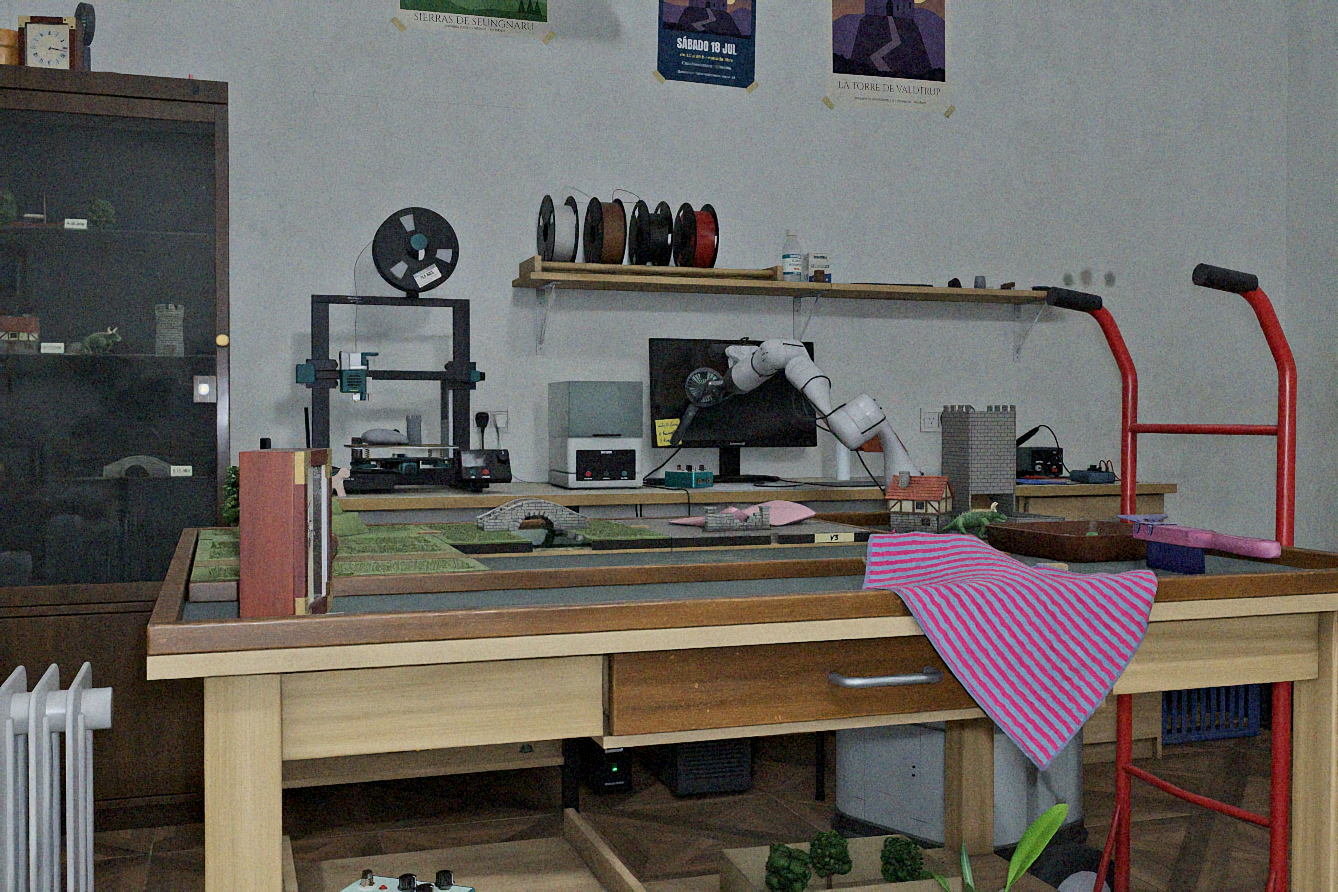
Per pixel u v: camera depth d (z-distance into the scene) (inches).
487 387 141.30
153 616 41.14
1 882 61.34
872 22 154.96
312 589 47.77
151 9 129.82
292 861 53.50
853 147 154.61
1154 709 141.46
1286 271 175.15
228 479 59.64
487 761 119.75
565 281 135.80
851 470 155.39
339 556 59.32
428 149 138.77
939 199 158.41
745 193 150.37
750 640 45.69
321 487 47.87
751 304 150.88
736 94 149.77
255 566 43.50
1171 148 169.05
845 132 154.24
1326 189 168.71
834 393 154.47
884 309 156.35
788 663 48.41
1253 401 174.07
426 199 138.81
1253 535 174.52
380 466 123.39
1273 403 175.14
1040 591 49.24
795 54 152.00
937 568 52.16
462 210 140.05
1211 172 171.14
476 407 140.63
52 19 118.49
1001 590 48.76
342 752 44.06
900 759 110.01
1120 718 88.07
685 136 147.91
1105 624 49.96
